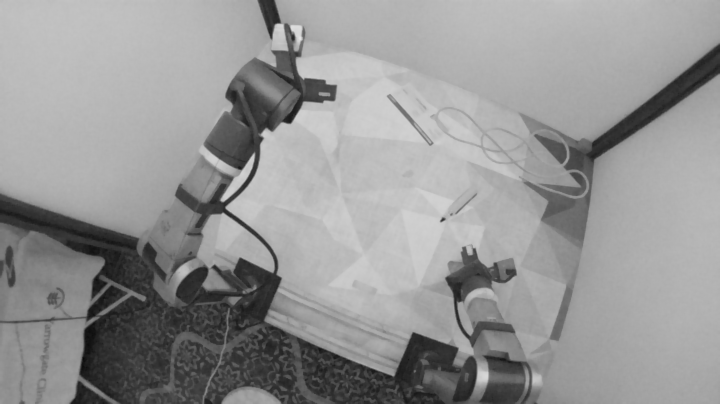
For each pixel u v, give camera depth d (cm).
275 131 91.2
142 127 63.7
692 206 42.8
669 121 54.7
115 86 51.2
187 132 81.4
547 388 68.1
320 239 82.4
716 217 36.0
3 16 23.6
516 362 34.0
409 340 72.0
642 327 46.4
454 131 91.2
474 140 90.4
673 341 37.1
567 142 90.8
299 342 150.4
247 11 82.1
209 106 86.5
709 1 31.4
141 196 71.5
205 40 71.8
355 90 95.0
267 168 87.9
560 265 80.0
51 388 83.0
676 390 31.8
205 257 80.8
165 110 69.2
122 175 62.5
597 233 75.8
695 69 43.7
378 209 84.6
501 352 34.3
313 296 75.5
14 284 69.9
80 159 48.8
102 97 49.0
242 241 82.2
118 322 149.7
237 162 33.1
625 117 70.2
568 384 60.9
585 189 86.4
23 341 71.8
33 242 78.9
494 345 35.2
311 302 75.6
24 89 31.8
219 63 82.0
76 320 101.3
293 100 33.0
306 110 93.1
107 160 56.4
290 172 87.5
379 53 95.7
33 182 39.0
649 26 44.3
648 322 45.3
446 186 86.4
